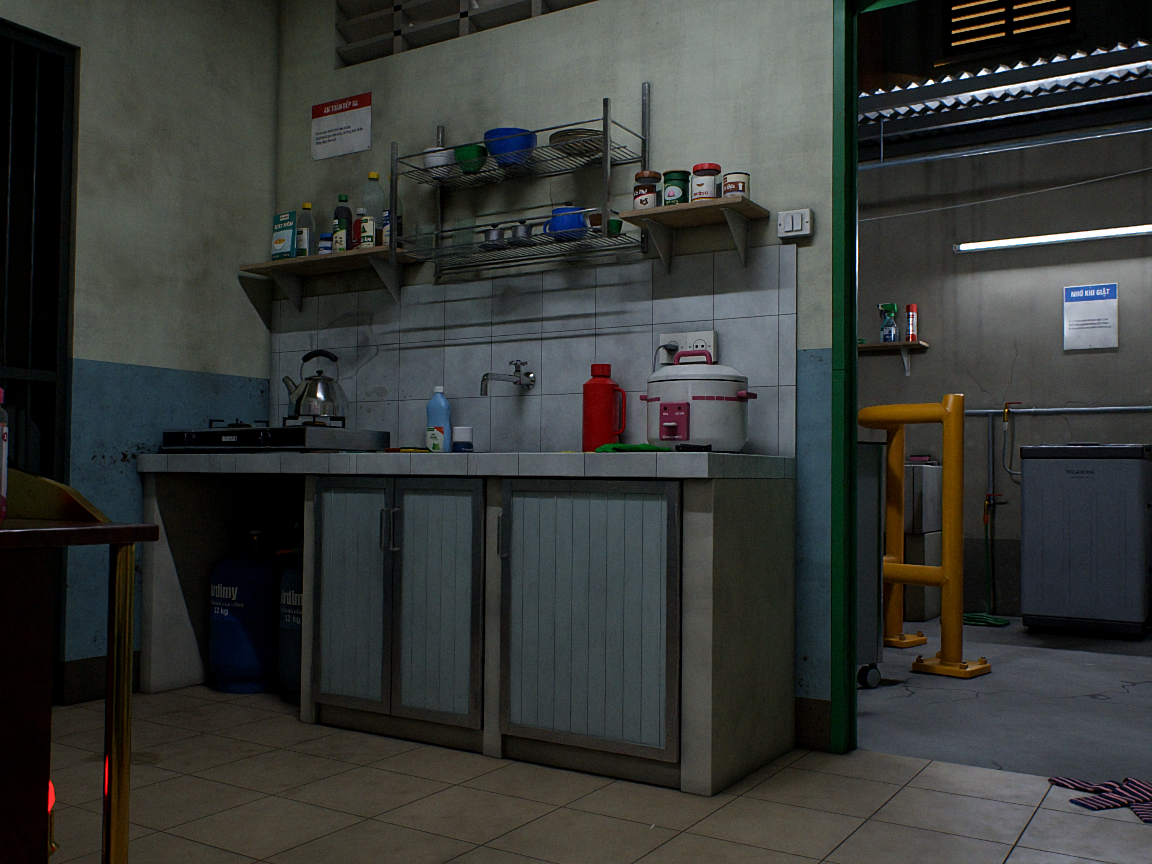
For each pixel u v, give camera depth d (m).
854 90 2.966
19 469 1.363
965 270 6.009
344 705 3.057
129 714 1.212
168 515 3.607
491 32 3.567
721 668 2.516
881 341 6.163
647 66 3.245
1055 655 4.528
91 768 2.648
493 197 3.540
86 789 2.473
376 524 3.024
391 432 3.733
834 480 2.894
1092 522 5.044
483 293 3.538
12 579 1.094
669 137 3.197
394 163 3.445
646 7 3.254
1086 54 4.479
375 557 3.022
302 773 2.624
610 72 3.315
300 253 3.879
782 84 3.011
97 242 3.456
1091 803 2.429
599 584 2.629
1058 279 5.750
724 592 2.534
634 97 3.266
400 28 3.798
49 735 1.127
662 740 2.523
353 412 3.832
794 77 2.993
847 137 2.929
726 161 3.096
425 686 2.910
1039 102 5.157
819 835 2.209
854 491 2.929
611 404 3.144
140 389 3.587
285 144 4.077
